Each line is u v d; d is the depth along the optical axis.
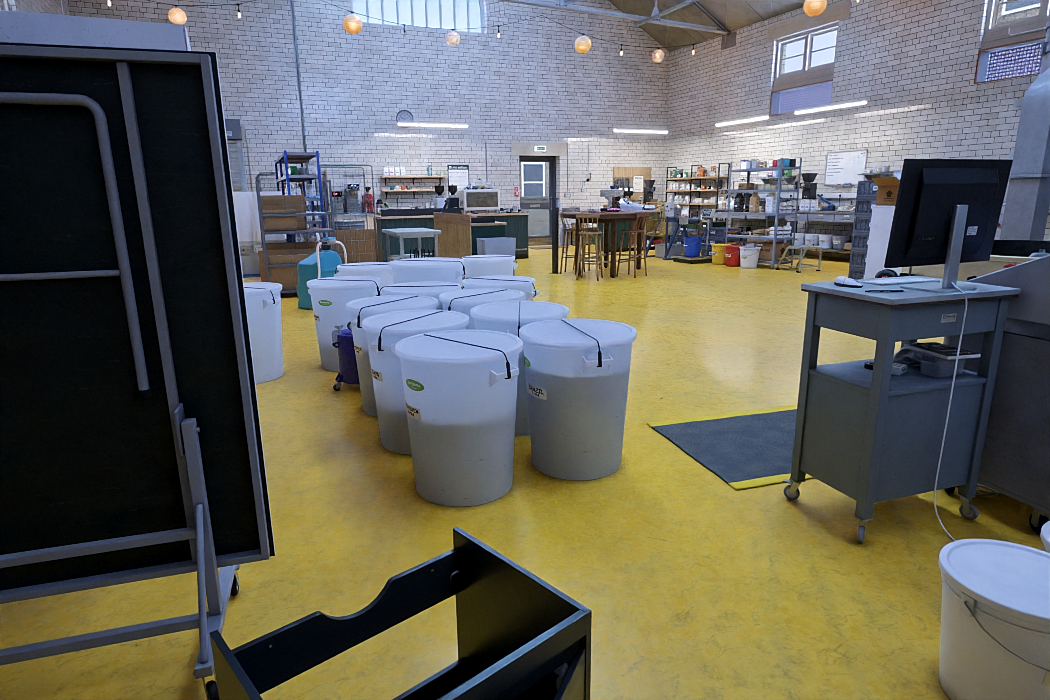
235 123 12.510
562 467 2.892
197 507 1.673
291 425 3.653
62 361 1.589
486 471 2.650
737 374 4.546
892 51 10.857
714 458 3.098
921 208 2.145
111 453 1.671
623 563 2.243
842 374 2.439
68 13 11.270
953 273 2.247
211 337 1.680
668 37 15.611
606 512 2.604
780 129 13.242
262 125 12.940
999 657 1.481
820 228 12.591
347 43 13.236
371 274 5.653
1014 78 9.225
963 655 1.557
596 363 2.683
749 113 13.981
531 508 2.646
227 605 1.848
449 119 14.403
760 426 3.512
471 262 6.260
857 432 2.323
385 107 13.804
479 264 6.238
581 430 2.821
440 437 2.581
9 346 1.548
